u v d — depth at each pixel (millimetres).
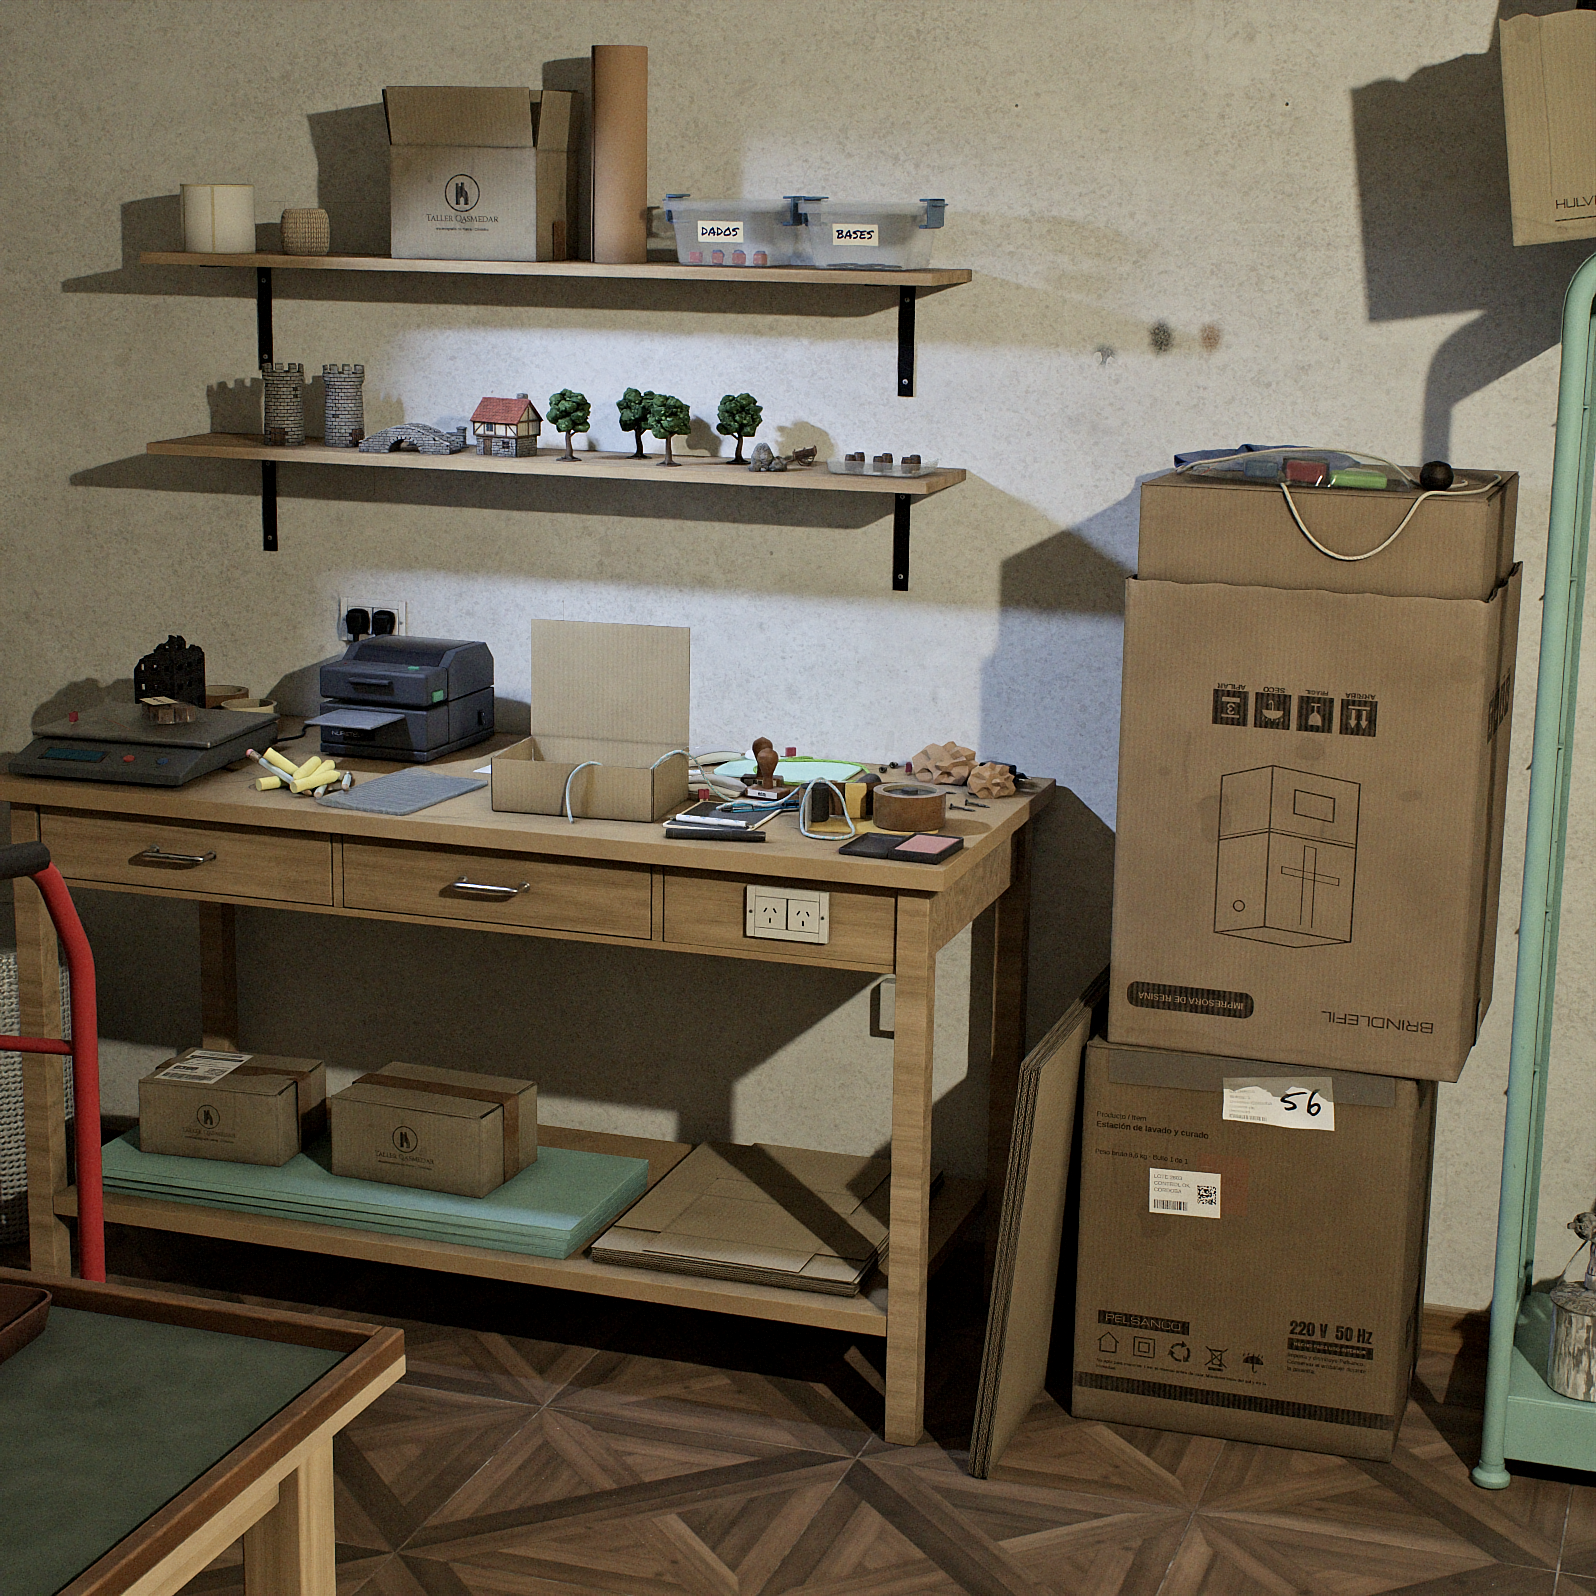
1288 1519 3859
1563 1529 3846
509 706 4721
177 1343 2502
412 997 4891
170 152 4716
